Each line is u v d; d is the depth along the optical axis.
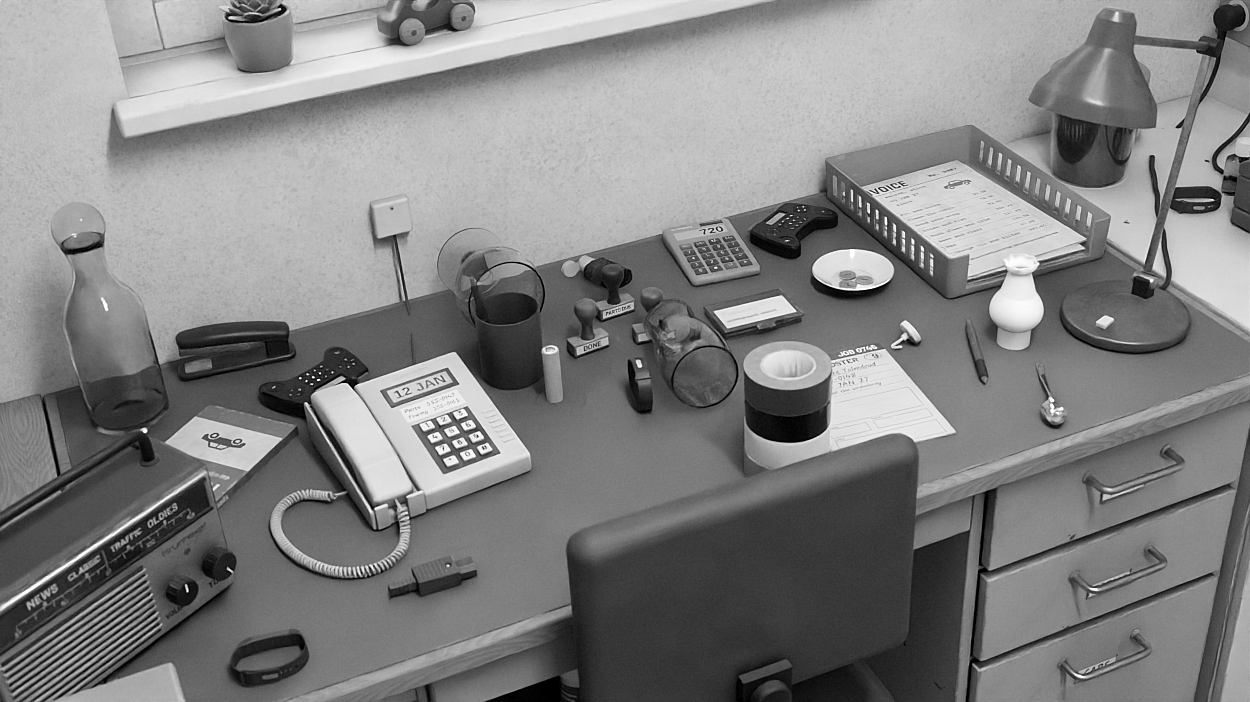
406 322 2.033
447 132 2.000
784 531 1.490
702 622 1.507
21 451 1.827
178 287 1.949
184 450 1.789
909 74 2.266
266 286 1.999
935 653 1.950
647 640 1.488
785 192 2.276
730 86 2.147
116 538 1.430
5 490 1.762
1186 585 2.008
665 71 2.091
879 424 1.775
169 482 1.483
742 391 1.852
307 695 1.458
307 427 1.837
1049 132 2.422
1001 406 1.796
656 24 1.988
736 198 2.244
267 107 1.826
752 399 1.632
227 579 1.573
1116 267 2.054
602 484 1.710
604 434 1.791
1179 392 1.800
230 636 1.532
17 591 1.364
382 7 1.996
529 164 2.074
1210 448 1.872
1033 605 1.877
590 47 2.026
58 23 1.733
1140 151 2.347
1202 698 2.196
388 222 2.005
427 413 1.766
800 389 1.599
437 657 1.492
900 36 2.226
